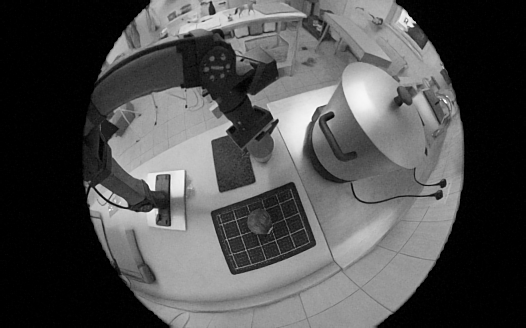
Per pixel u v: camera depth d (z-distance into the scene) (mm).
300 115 477
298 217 370
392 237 273
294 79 1707
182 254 319
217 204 377
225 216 365
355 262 277
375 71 203
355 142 200
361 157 208
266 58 178
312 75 1751
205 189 389
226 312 230
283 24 2048
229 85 159
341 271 281
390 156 154
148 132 1426
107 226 280
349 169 267
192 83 130
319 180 407
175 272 293
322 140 305
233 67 139
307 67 1805
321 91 518
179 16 1172
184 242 333
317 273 307
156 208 313
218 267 318
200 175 402
